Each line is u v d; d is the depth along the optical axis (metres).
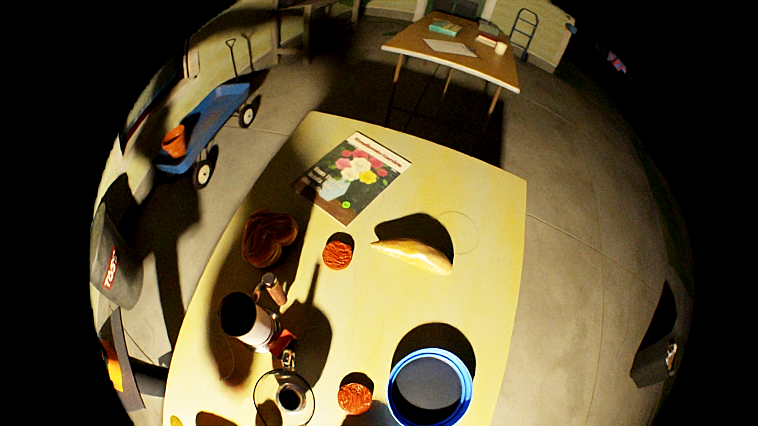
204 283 0.581
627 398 1.315
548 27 2.294
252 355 0.541
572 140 2.325
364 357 0.577
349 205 0.707
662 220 2.265
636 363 1.366
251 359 0.537
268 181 0.715
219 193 1.530
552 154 2.118
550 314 1.504
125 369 0.424
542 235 1.720
